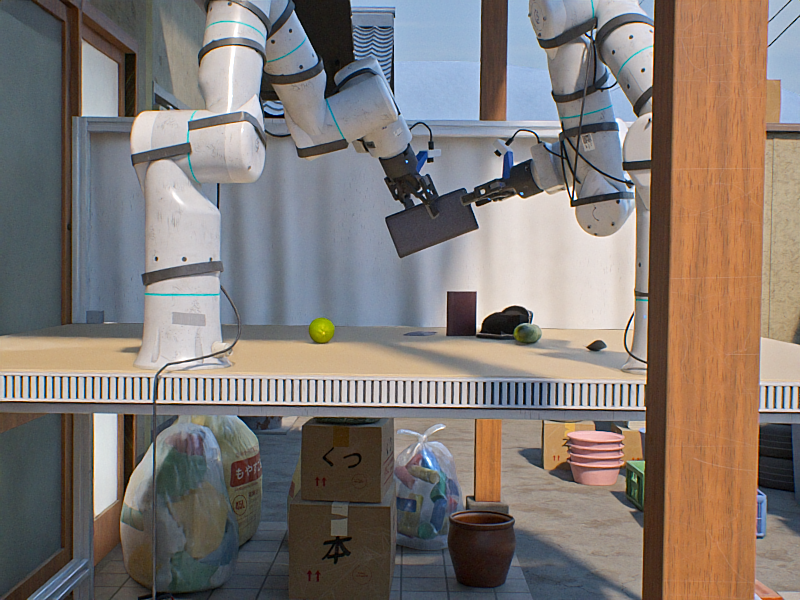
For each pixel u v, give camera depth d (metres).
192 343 1.741
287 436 6.489
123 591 3.410
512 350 2.212
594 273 2.994
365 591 3.332
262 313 3.017
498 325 2.568
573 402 1.674
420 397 1.678
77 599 2.979
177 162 1.737
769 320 5.797
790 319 5.800
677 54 1.133
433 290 3.009
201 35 5.782
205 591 3.419
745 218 1.138
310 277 3.013
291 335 2.588
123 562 3.737
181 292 1.736
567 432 5.515
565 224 2.986
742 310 1.141
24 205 2.947
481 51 4.168
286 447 6.102
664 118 1.169
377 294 3.016
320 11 8.436
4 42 2.788
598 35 1.919
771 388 1.666
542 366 1.867
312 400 1.677
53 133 3.180
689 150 1.136
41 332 2.588
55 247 3.210
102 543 3.772
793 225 5.782
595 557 3.874
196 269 1.739
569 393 1.671
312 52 2.068
